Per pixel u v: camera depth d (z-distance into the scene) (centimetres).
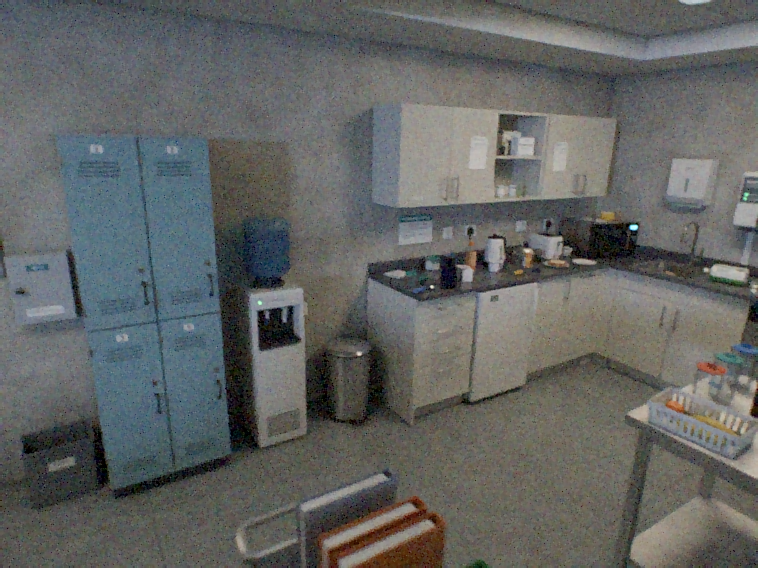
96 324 220.4
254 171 285.2
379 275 340.8
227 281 293.3
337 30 277.7
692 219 390.0
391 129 300.4
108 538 225.9
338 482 266.4
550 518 243.7
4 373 245.3
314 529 107.8
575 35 309.9
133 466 245.6
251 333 273.9
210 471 273.2
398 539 99.3
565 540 230.2
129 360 231.8
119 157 208.8
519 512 247.3
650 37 344.2
